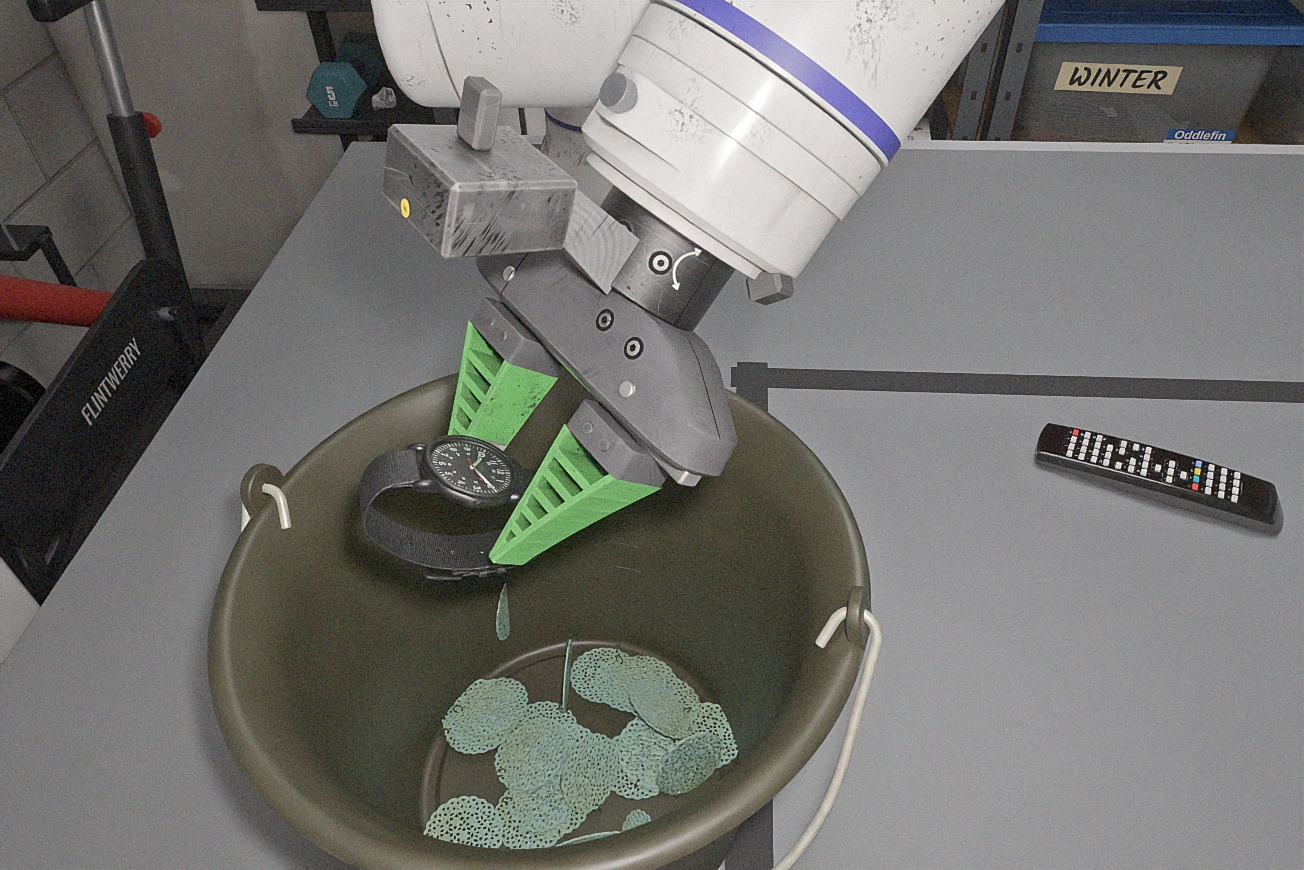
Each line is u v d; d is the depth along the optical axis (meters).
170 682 0.697
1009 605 0.727
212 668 0.429
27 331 2.021
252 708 0.418
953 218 1.135
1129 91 1.565
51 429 1.549
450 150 0.270
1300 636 0.700
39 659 0.714
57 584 0.766
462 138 0.278
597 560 0.660
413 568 0.597
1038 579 0.744
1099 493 0.808
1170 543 0.766
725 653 0.633
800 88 0.284
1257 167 1.205
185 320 1.852
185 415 0.912
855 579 0.455
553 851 0.372
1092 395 0.898
